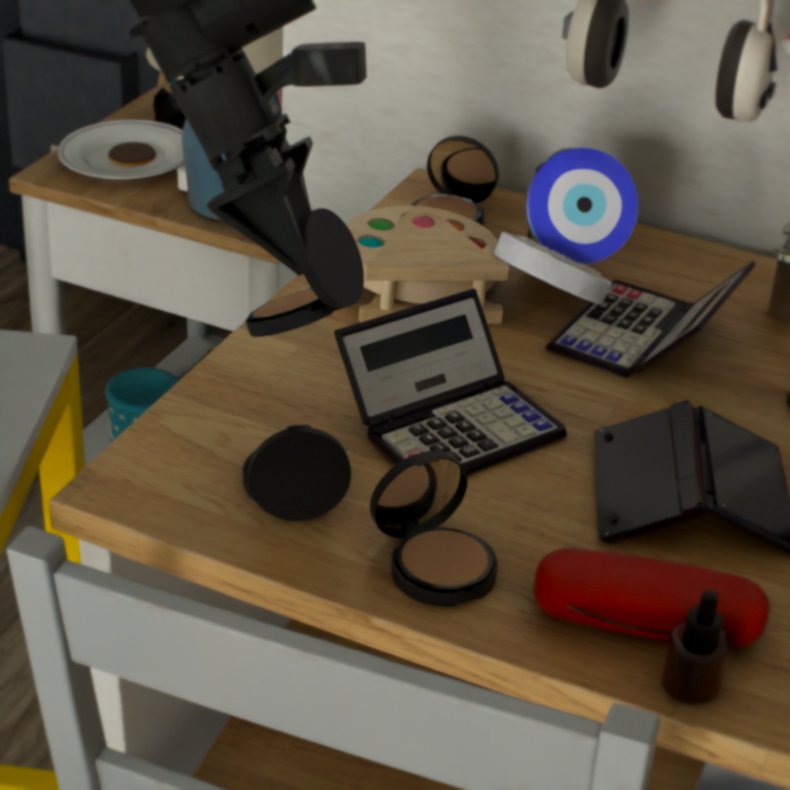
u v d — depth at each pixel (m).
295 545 1.116
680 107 1.509
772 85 1.286
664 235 1.545
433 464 1.099
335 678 0.870
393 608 1.065
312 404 1.266
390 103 1.646
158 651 0.918
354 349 1.233
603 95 1.538
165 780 1.016
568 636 1.049
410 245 1.372
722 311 1.426
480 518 1.153
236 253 1.923
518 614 1.066
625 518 1.137
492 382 1.283
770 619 1.072
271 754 1.333
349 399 1.274
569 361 1.340
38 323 2.123
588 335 1.357
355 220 1.438
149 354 2.693
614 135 1.554
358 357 1.233
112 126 2.113
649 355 1.327
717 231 1.556
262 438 1.223
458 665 1.043
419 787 1.311
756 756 0.972
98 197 1.970
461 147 1.542
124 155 2.046
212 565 1.099
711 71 1.478
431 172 1.571
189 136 1.889
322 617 1.076
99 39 2.514
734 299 1.446
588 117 1.557
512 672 1.025
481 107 1.603
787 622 1.070
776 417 1.284
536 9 1.524
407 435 1.222
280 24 1.062
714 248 1.528
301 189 1.131
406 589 1.074
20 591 0.928
